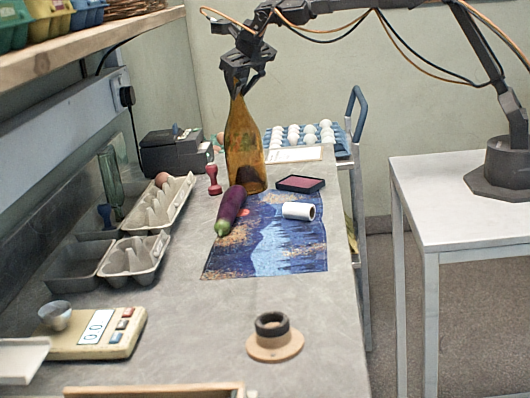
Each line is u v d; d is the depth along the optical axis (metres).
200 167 1.546
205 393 0.666
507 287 2.481
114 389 0.680
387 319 2.399
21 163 0.995
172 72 2.480
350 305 0.877
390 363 2.127
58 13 0.895
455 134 2.950
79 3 1.004
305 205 1.177
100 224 1.310
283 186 1.356
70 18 1.011
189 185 1.367
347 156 1.872
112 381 0.769
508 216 0.993
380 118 2.951
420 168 1.275
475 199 1.080
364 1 1.089
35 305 0.993
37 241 1.139
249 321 0.872
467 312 2.356
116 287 1.015
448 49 2.801
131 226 1.214
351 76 2.886
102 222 1.320
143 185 1.453
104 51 1.651
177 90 2.544
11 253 1.034
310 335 0.818
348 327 0.823
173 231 1.227
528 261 2.658
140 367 0.794
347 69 2.876
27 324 0.935
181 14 1.483
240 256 1.076
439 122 2.935
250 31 1.181
